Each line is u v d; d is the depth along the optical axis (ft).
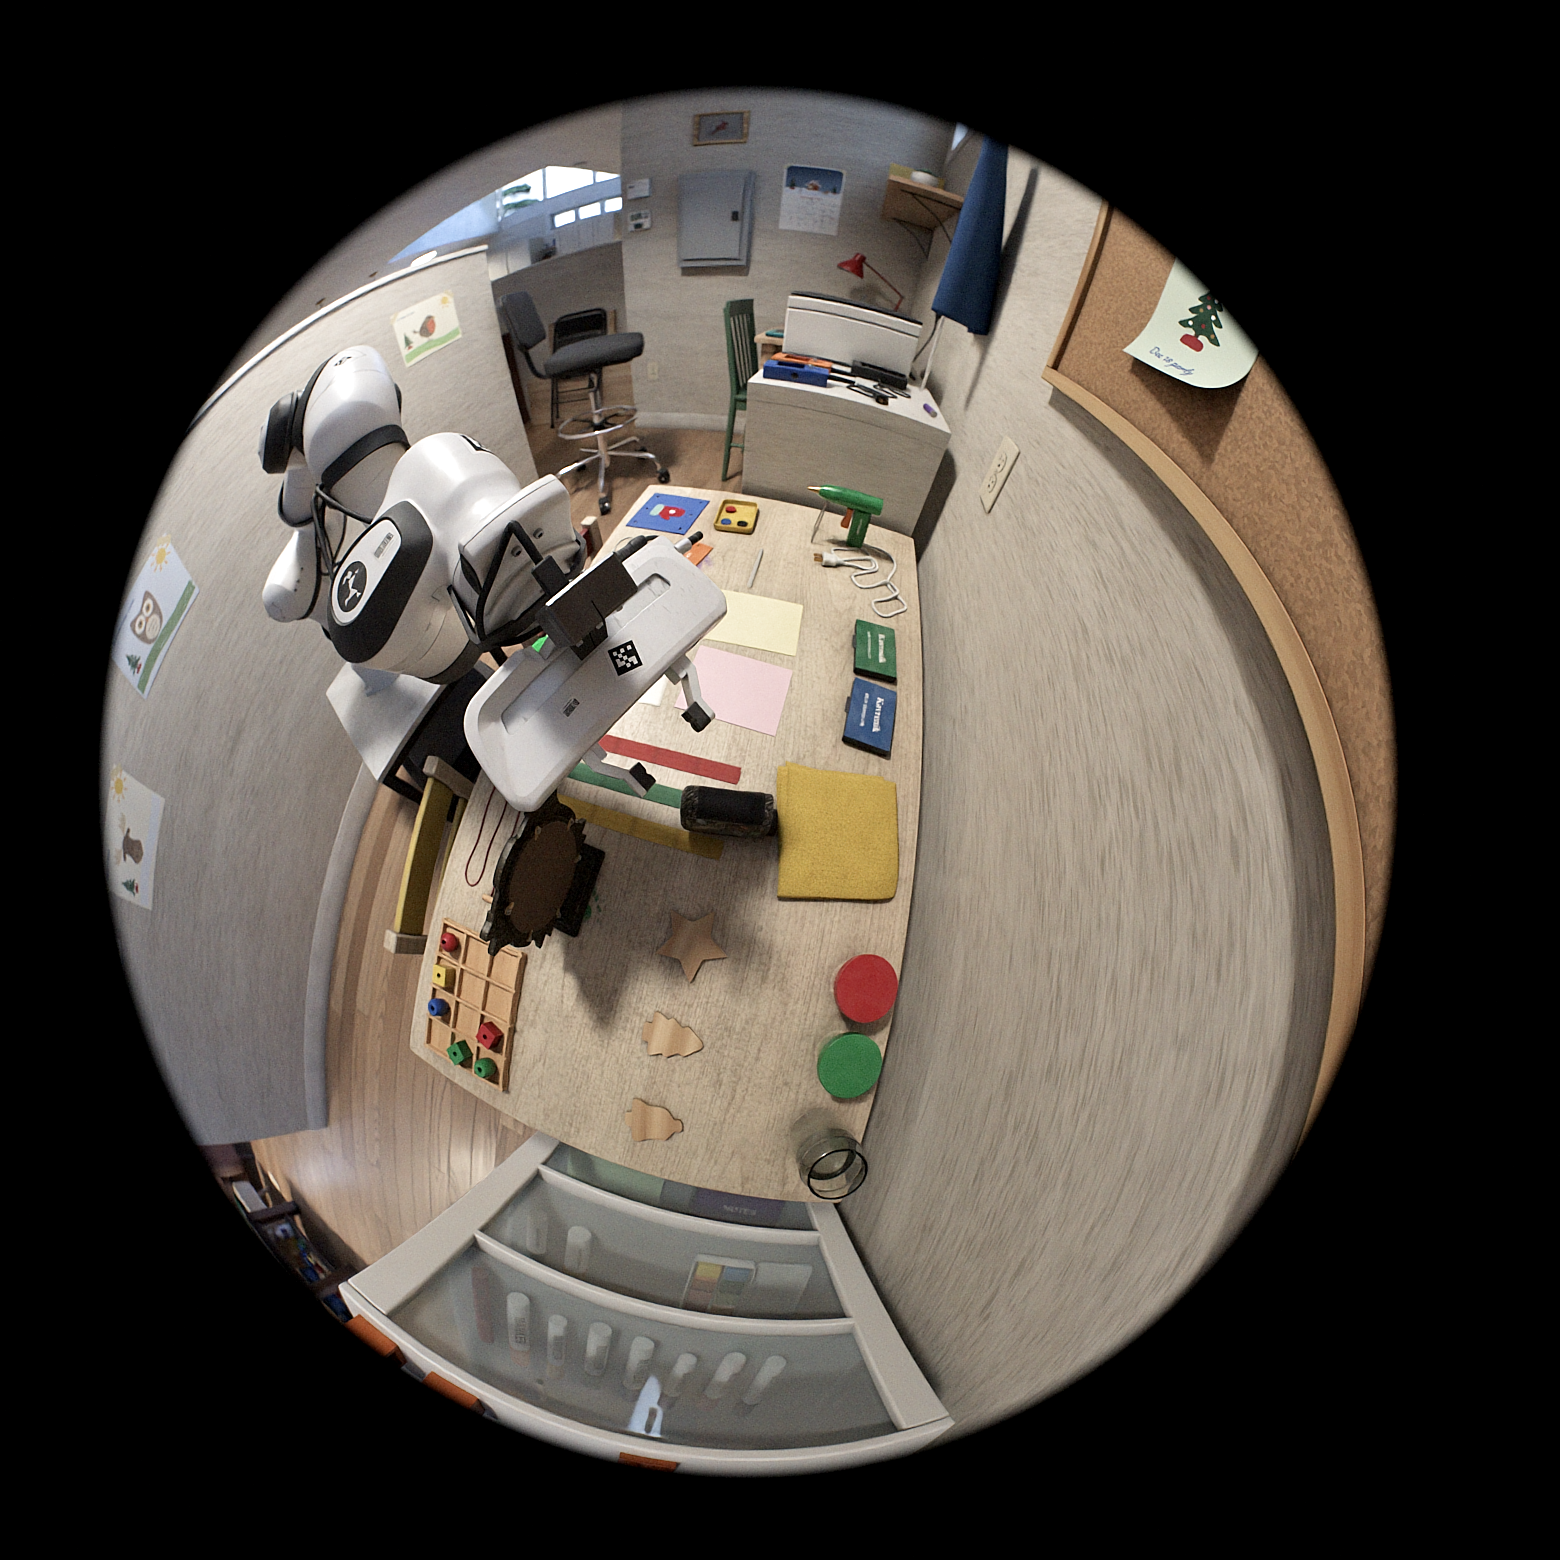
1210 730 0.363
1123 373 0.319
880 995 1.131
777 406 1.720
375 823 3.014
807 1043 1.216
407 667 0.695
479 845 1.381
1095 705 0.739
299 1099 1.241
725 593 1.906
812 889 1.386
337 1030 2.096
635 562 0.771
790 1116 1.110
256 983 1.193
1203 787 0.375
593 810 1.469
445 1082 2.225
